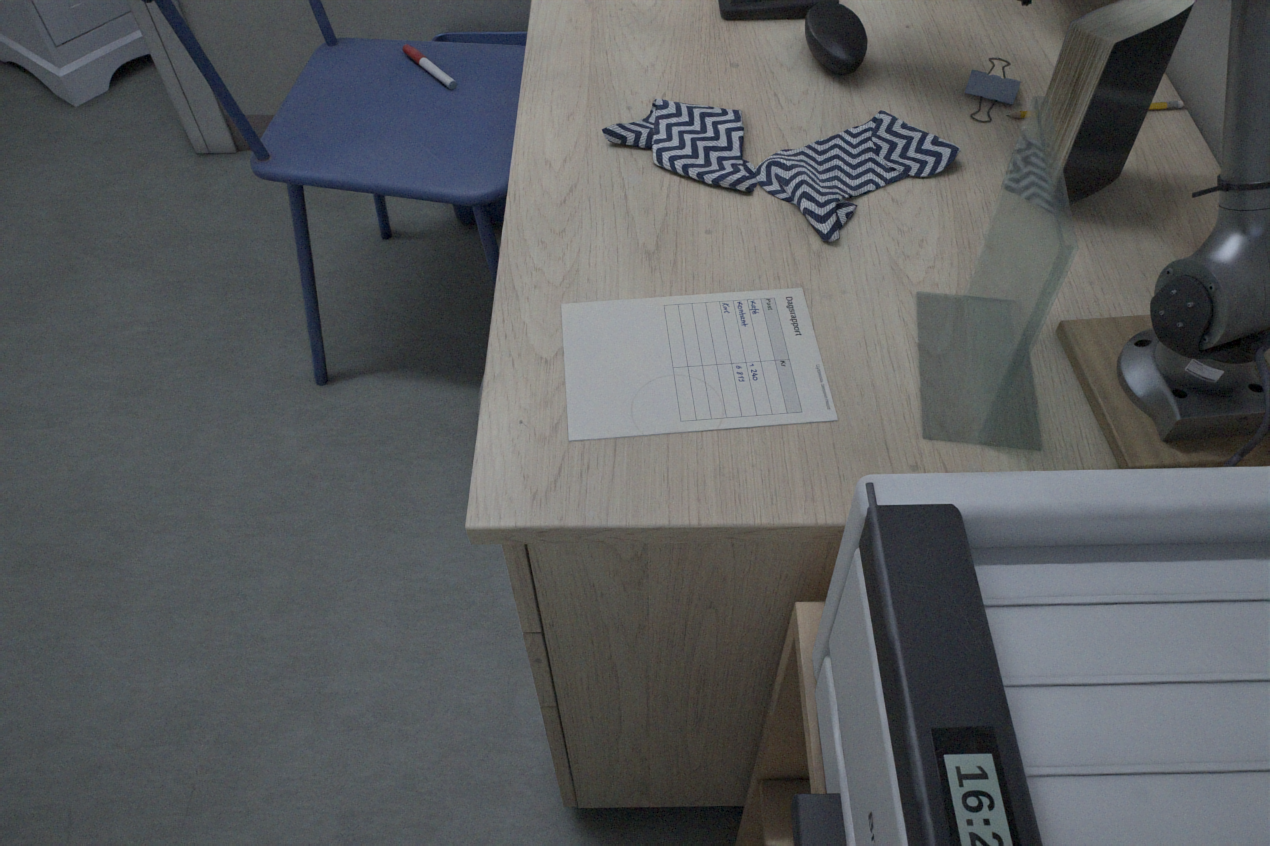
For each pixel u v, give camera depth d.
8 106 2.230
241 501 1.581
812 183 0.915
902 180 0.947
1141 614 0.481
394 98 1.498
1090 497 0.487
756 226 0.904
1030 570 0.496
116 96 2.258
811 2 1.111
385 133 1.444
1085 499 0.486
